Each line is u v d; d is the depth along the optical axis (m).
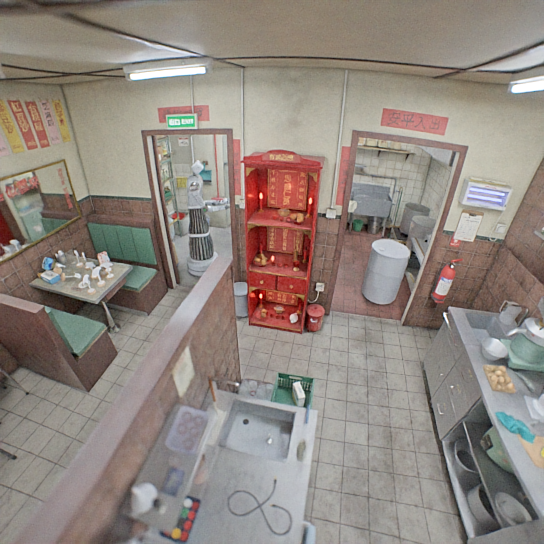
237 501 1.074
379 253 3.225
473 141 2.031
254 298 3.236
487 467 1.474
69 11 0.631
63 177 2.769
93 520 0.639
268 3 0.636
